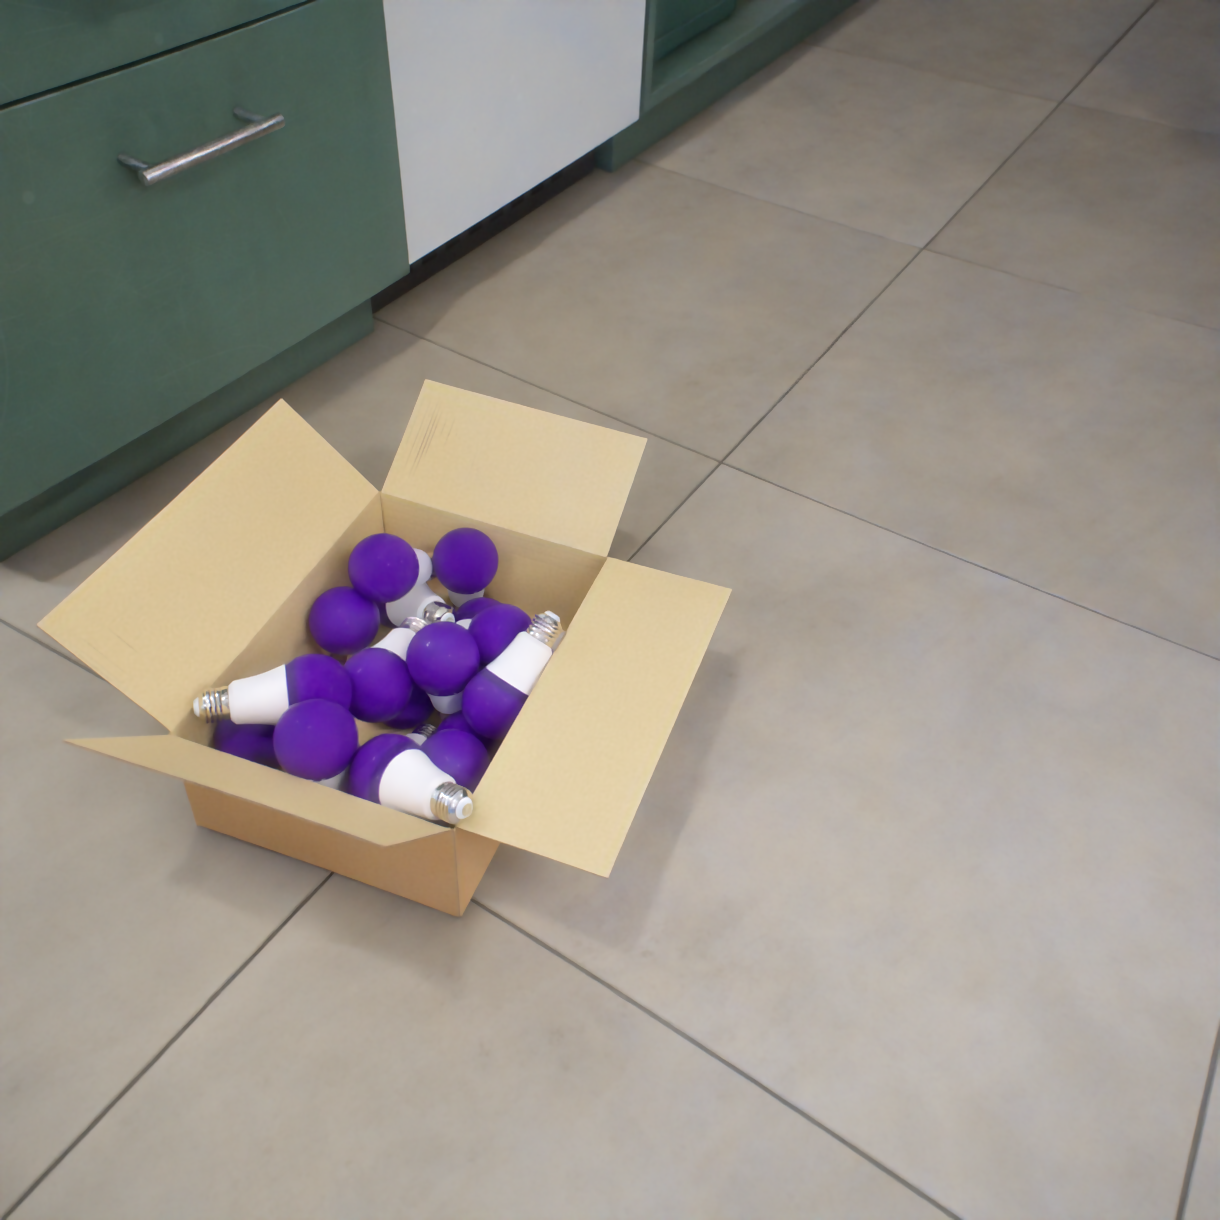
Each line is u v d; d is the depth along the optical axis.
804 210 1.783
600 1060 0.827
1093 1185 0.791
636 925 0.901
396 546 0.994
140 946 0.876
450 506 1.073
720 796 0.991
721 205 1.784
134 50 0.992
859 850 0.960
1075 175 1.887
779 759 1.023
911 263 1.676
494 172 1.497
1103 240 1.736
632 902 0.915
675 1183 0.774
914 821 0.983
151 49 1.004
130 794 0.970
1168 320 1.581
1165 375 1.487
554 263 1.638
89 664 0.856
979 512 1.282
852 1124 0.806
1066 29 2.331
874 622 1.151
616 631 0.966
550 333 1.508
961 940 0.907
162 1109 0.797
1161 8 2.409
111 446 1.119
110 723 1.021
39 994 0.850
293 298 1.244
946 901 0.930
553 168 1.608
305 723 0.836
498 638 0.957
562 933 0.893
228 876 0.918
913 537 1.247
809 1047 0.841
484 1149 0.783
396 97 1.297
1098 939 0.916
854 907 0.922
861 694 1.082
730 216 1.760
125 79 0.994
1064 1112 0.822
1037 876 0.952
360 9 1.180
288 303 1.241
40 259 0.989
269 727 0.910
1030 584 1.202
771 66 2.176
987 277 1.653
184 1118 0.793
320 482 1.047
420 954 0.877
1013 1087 0.831
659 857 0.945
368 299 1.457
